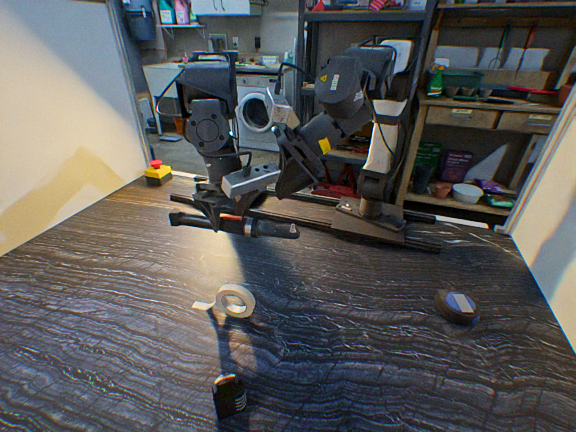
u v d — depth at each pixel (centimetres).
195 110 38.9
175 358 52.3
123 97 102.1
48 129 80.8
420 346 54.5
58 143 84.0
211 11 322.8
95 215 92.0
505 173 228.5
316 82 39.0
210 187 47.9
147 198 101.4
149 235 83.3
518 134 213.0
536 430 43.2
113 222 88.8
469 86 181.6
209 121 39.5
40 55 75.8
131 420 44.0
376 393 47.4
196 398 46.7
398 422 43.9
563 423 43.9
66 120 85.0
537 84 191.9
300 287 66.8
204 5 322.1
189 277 69.3
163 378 49.3
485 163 229.7
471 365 51.5
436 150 225.8
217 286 66.9
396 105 66.1
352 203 92.0
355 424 43.7
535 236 72.1
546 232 68.1
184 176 116.5
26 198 78.6
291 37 338.0
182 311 61.0
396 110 66.5
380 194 77.1
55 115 81.9
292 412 45.0
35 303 62.6
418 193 214.9
